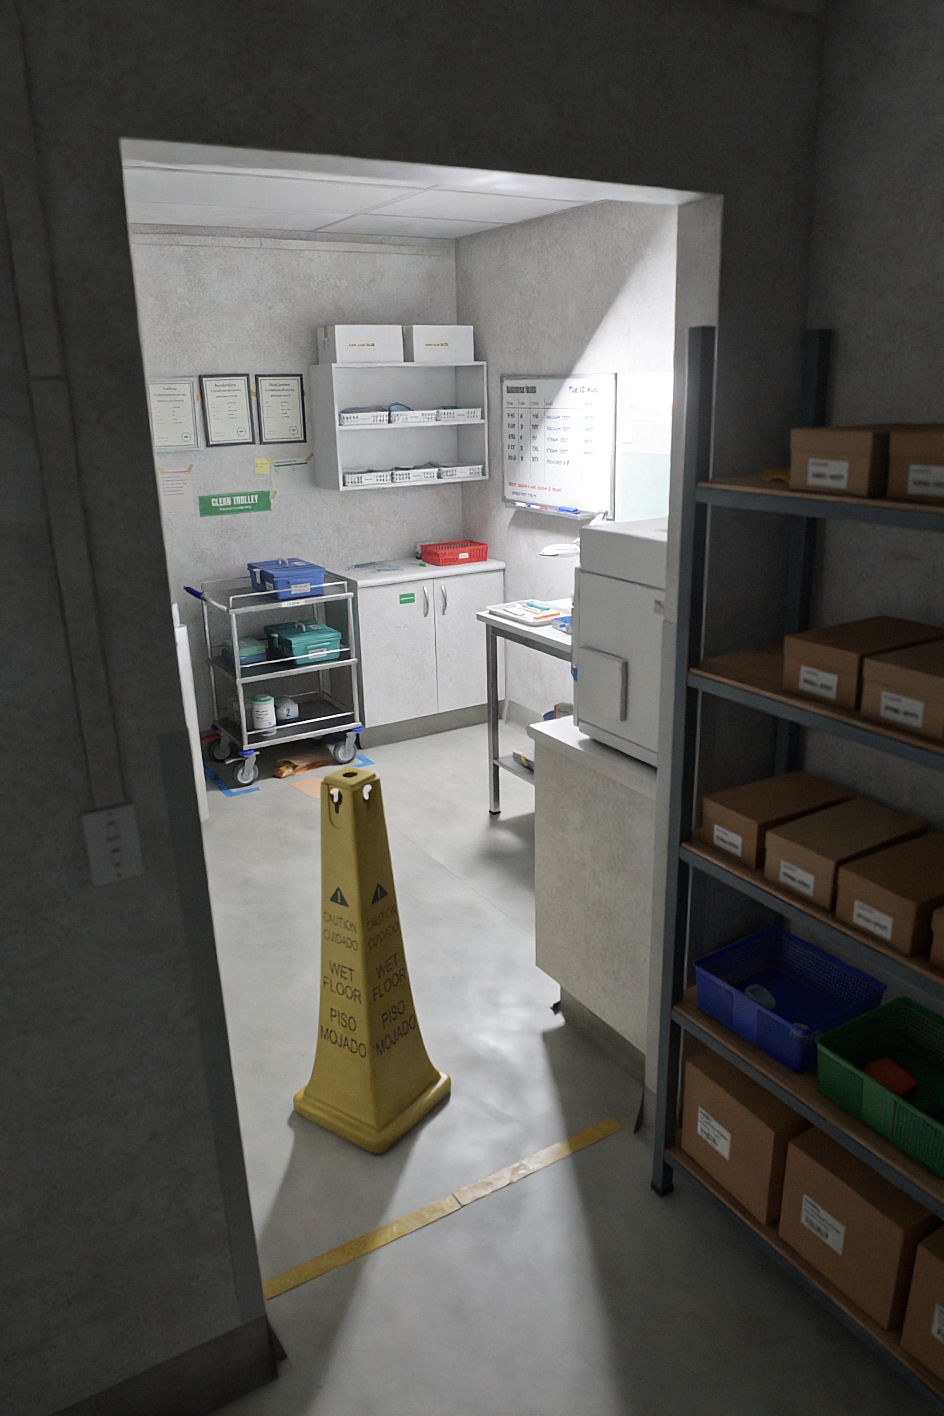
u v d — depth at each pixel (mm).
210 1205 1713
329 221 4395
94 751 1380
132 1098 1580
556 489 4684
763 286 1814
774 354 1871
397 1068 2490
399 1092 2495
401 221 4448
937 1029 1862
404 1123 2468
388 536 5294
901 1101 1651
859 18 1670
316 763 4942
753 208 1755
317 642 4700
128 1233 1641
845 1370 1844
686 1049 2286
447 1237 2173
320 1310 2002
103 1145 1575
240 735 4729
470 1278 2069
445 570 5019
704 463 1753
